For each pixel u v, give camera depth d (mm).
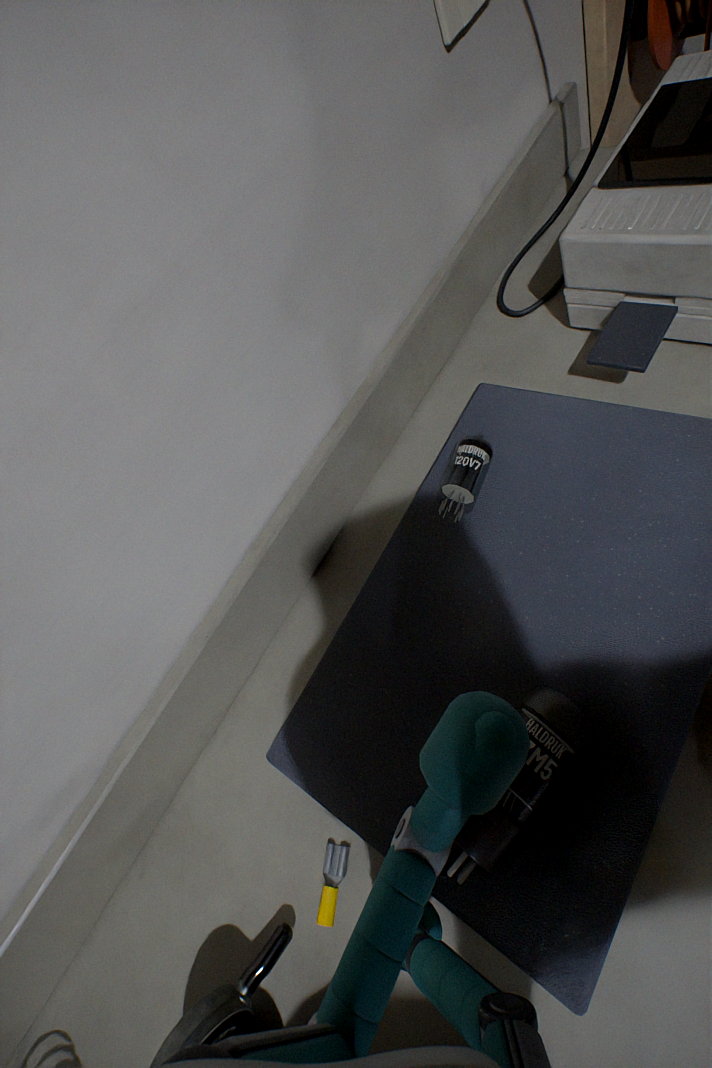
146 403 230
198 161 215
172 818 293
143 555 252
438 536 297
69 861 255
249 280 251
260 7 216
